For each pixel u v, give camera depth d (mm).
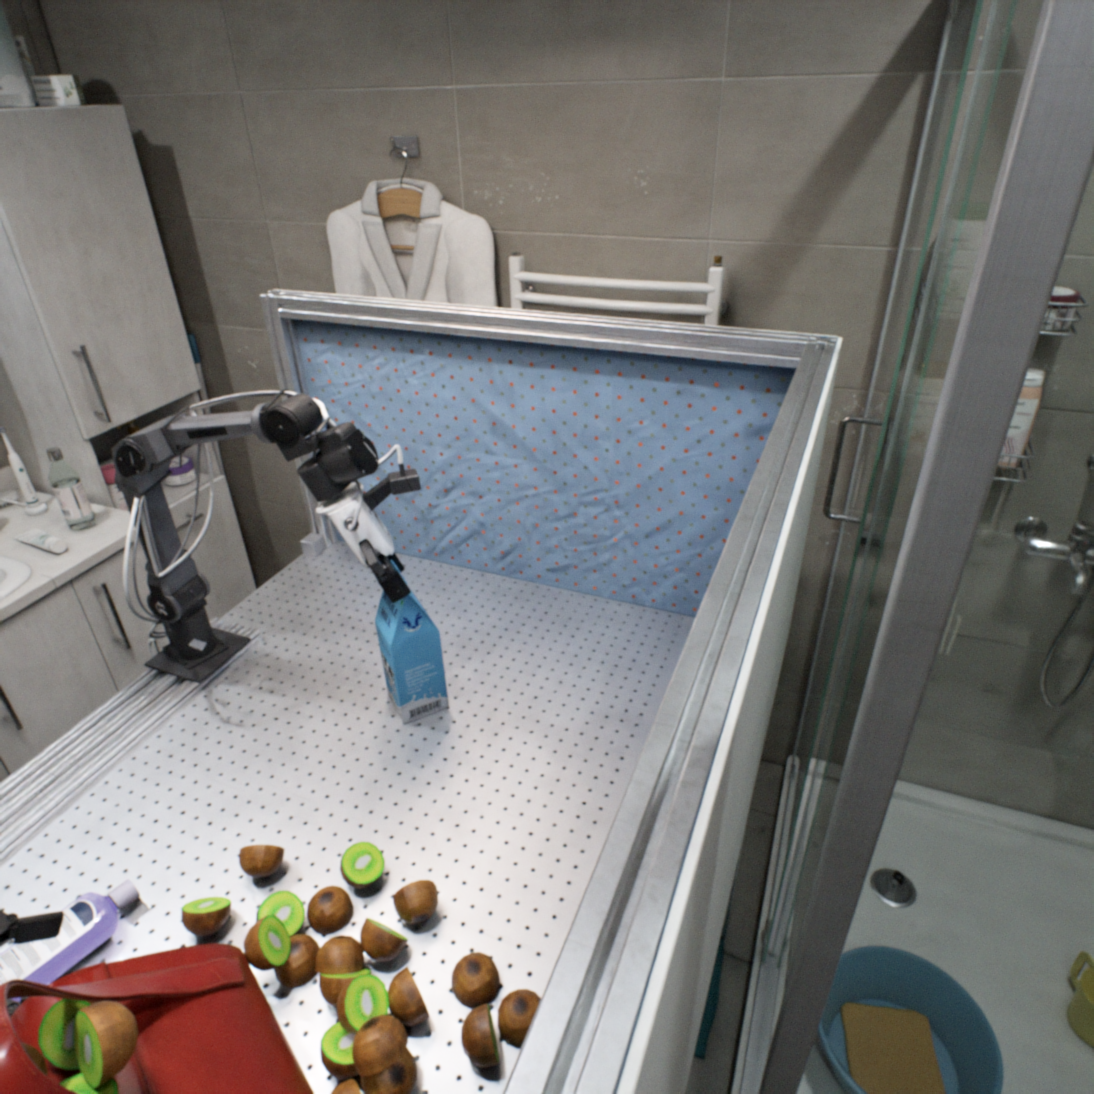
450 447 1472
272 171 1950
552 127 1644
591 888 354
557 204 1721
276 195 1980
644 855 378
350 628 1443
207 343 2326
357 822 1059
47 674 1772
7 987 513
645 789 403
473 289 1831
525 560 1540
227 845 1032
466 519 1547
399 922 940
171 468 2300
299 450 1012
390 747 1179
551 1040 298
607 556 1456
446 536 1592
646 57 1512
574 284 1700
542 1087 284
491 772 1131
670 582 1429
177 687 1310
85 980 677
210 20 1811
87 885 984
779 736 2253
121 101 2013
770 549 606
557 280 1711
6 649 1669
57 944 875
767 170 1531
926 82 1368
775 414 1192
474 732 1202
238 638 1381
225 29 1808
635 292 1754
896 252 1518
